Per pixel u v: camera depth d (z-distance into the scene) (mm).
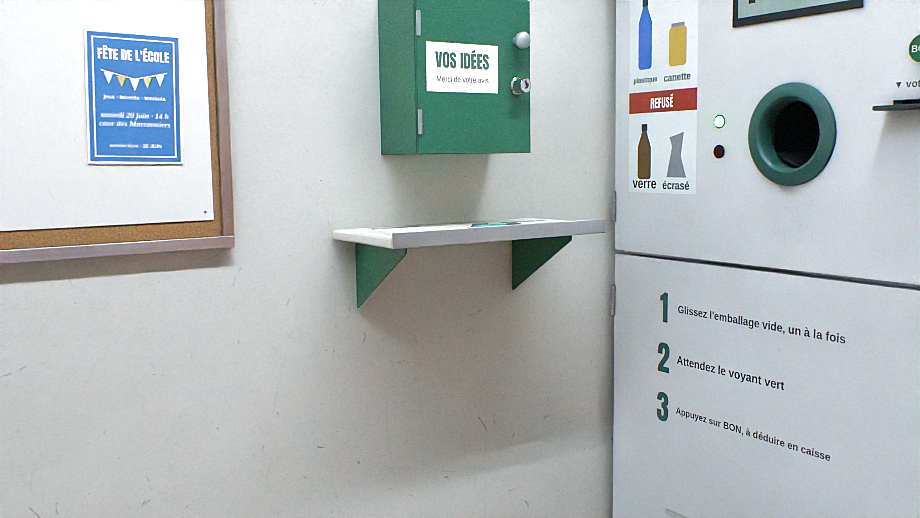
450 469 1914
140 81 1474
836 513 1619
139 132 1481
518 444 2010
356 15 1696
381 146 1749
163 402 1564
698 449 1895
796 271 1689
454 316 1883
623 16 1984
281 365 1679
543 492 2064
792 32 1620
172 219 1527
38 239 1416
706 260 1875
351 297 1746
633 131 1986
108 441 1518
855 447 1577
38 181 1406
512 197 1937
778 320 1697
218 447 1626
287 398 1692
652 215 1957
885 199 1493
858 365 1560
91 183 1449
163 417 1566
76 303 1469
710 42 1783
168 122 1505
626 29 1979
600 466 2156
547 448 2058
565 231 1711
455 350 1892
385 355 1800
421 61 1615
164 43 1489
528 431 2023
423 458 1874
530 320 1996
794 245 1653
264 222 1635
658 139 1924
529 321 1994
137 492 1553
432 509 1898
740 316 1773
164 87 1496
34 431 1452
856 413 1570
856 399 1568
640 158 1974
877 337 1525
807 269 1634
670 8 1865
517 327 1977
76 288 1467
